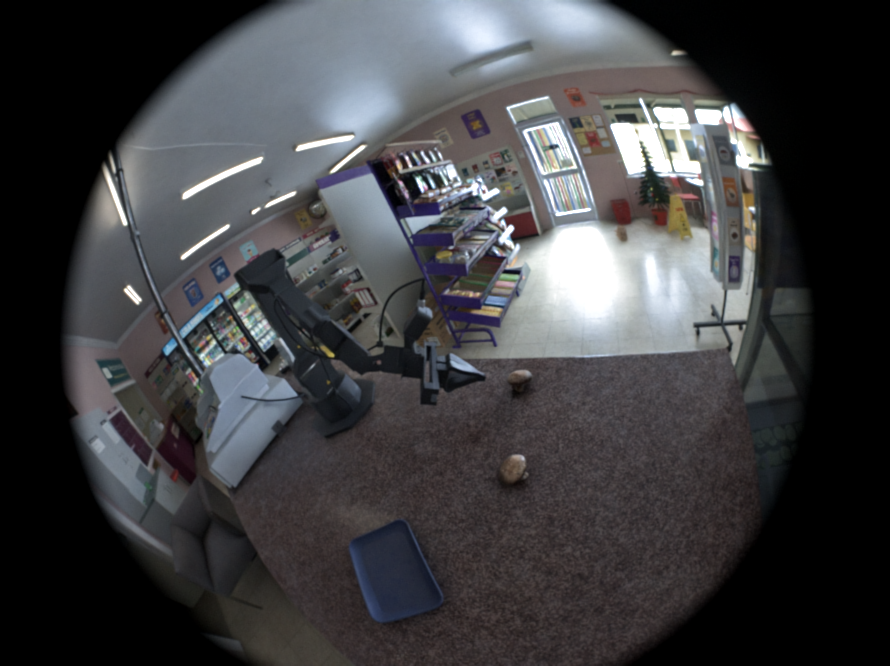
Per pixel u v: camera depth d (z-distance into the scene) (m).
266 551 0.329
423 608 0.199
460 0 0.562
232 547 0.815
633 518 0.198
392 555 0.291
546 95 2.729
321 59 0.974
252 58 0.505
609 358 0.432
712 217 0.758
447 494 0.363
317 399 0.606
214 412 0.612
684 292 1.595
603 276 2.419
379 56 1.293
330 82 1.450
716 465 0.158
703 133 0.418
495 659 0.104
